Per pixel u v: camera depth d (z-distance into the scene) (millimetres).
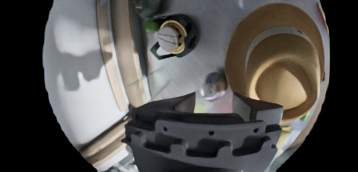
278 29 205
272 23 224
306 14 160
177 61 375
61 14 207
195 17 307
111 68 420
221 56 308
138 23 405
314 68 110
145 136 56
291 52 135
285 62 155
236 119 59
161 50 390
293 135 246
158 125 56
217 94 270
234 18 265
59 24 210
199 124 53
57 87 216
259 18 233
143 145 52
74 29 278
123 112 499
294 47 137
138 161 50
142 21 390
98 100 387
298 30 179
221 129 51
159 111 68
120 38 408
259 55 182
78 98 306
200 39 320
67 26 247
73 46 285
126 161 396
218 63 318
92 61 361
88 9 310
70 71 279
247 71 213
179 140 52
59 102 212
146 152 50
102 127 392
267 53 166
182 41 298
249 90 190
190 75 369
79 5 271
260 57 176
